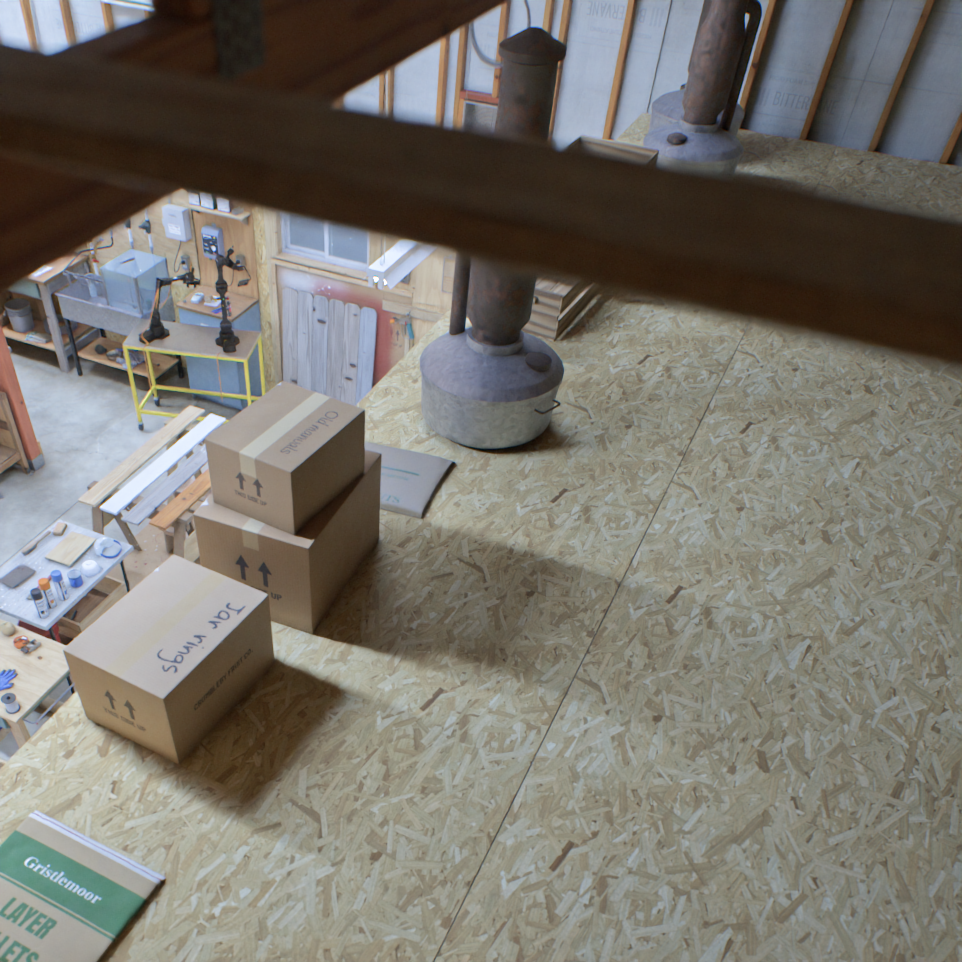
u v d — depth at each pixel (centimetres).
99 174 39.4
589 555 289.2
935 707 249.9
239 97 41.1
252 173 36.1
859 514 306.2
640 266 32.0
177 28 56.1
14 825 218.7
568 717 244.8
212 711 234.8
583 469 319.9
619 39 560.7
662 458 325.3
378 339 773.5
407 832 219.8
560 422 339.2
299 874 211.6
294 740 237.6
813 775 233.7
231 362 806.8
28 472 774.9
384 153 36.9
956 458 329.3
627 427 338.0
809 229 32.8
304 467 230.7
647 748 238.4
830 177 508.1
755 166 516.8
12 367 714.0
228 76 61.4
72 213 53.6
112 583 629.2
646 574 283.8
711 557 289.9
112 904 203.5
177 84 42.1
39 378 877.4
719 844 219.4
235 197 37.1
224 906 205.8
